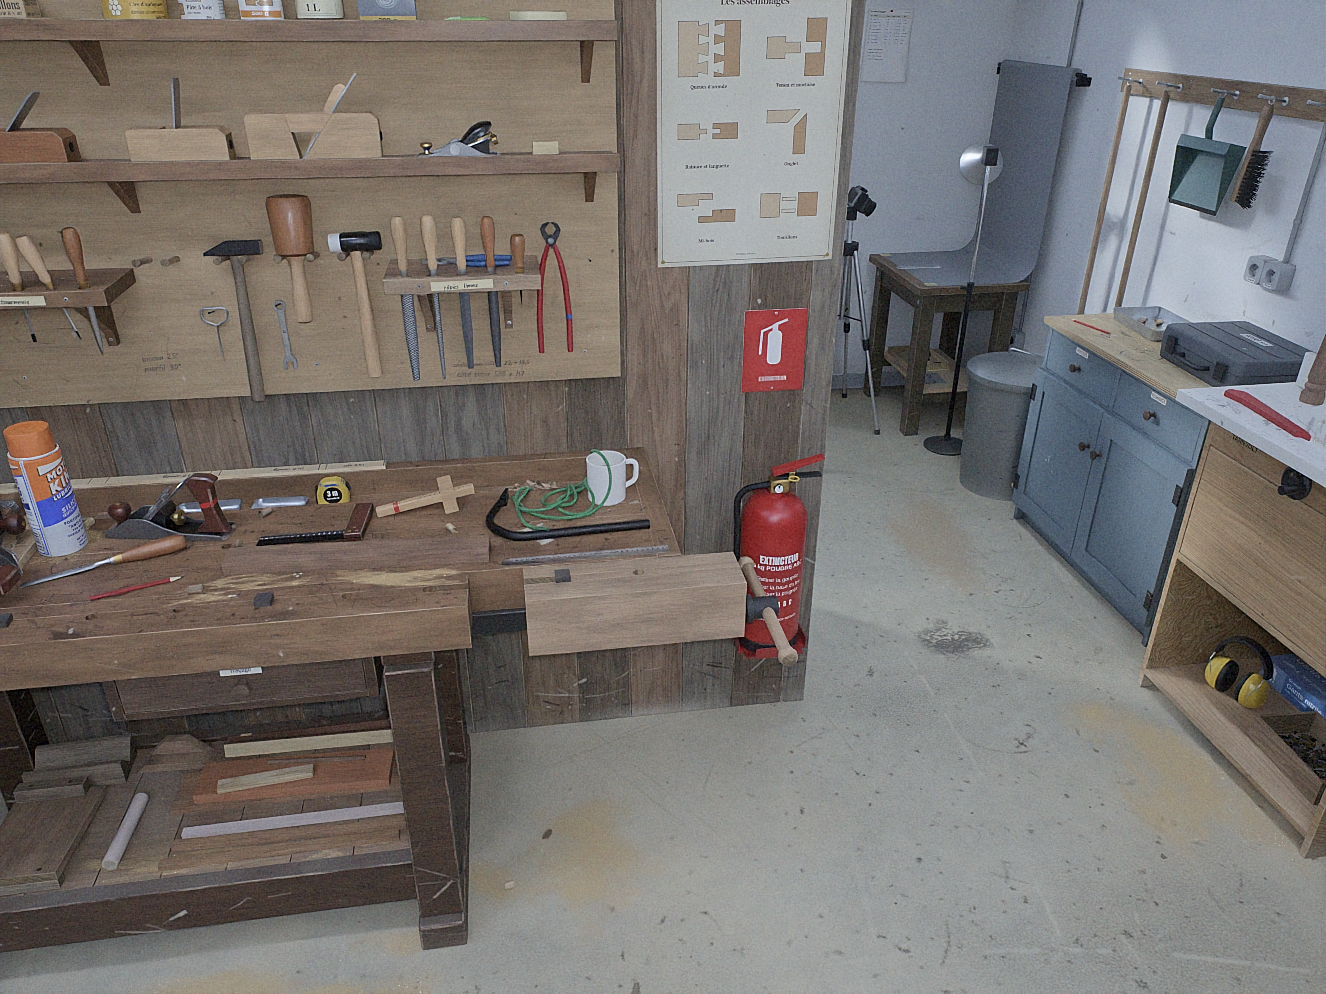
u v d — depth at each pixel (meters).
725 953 2.073
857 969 2.041
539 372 2.201
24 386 2.043
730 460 2.422
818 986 2.006
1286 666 2.742
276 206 1.883
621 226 2.121
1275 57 2.937
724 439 2.393
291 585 1.761
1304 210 2.867
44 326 1.996
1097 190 3.837
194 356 2.068
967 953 2.076
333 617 1.672
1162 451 2.870
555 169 1.886
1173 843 2.347
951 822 2.401
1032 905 2.185
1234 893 2.219
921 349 4.311
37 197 1.888
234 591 1.743
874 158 4.539
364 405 2.214
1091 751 2.628
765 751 2.623
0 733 2.236
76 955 2.073
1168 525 2.863
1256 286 3.065
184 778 2.237
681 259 2.172
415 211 2.004
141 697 1.743
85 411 2.125
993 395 3.751
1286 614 2.302
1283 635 2.320
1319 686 2.663
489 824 2.393
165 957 2.068
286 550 1.820
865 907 2.178
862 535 3.671
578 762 2.585
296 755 2.268
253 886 1.988
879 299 4.703
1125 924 2.143
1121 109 3.538
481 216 2.028
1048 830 2.380
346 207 1.980
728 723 2.724
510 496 2.073
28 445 1.751
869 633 3.108
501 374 2.189
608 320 2.171
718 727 2.709
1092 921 2.149
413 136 1.940
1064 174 4.052
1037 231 4.168
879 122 4.468
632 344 2.247
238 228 1.967
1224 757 2.611
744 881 2.240
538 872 2.263
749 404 2.361
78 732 2.487
